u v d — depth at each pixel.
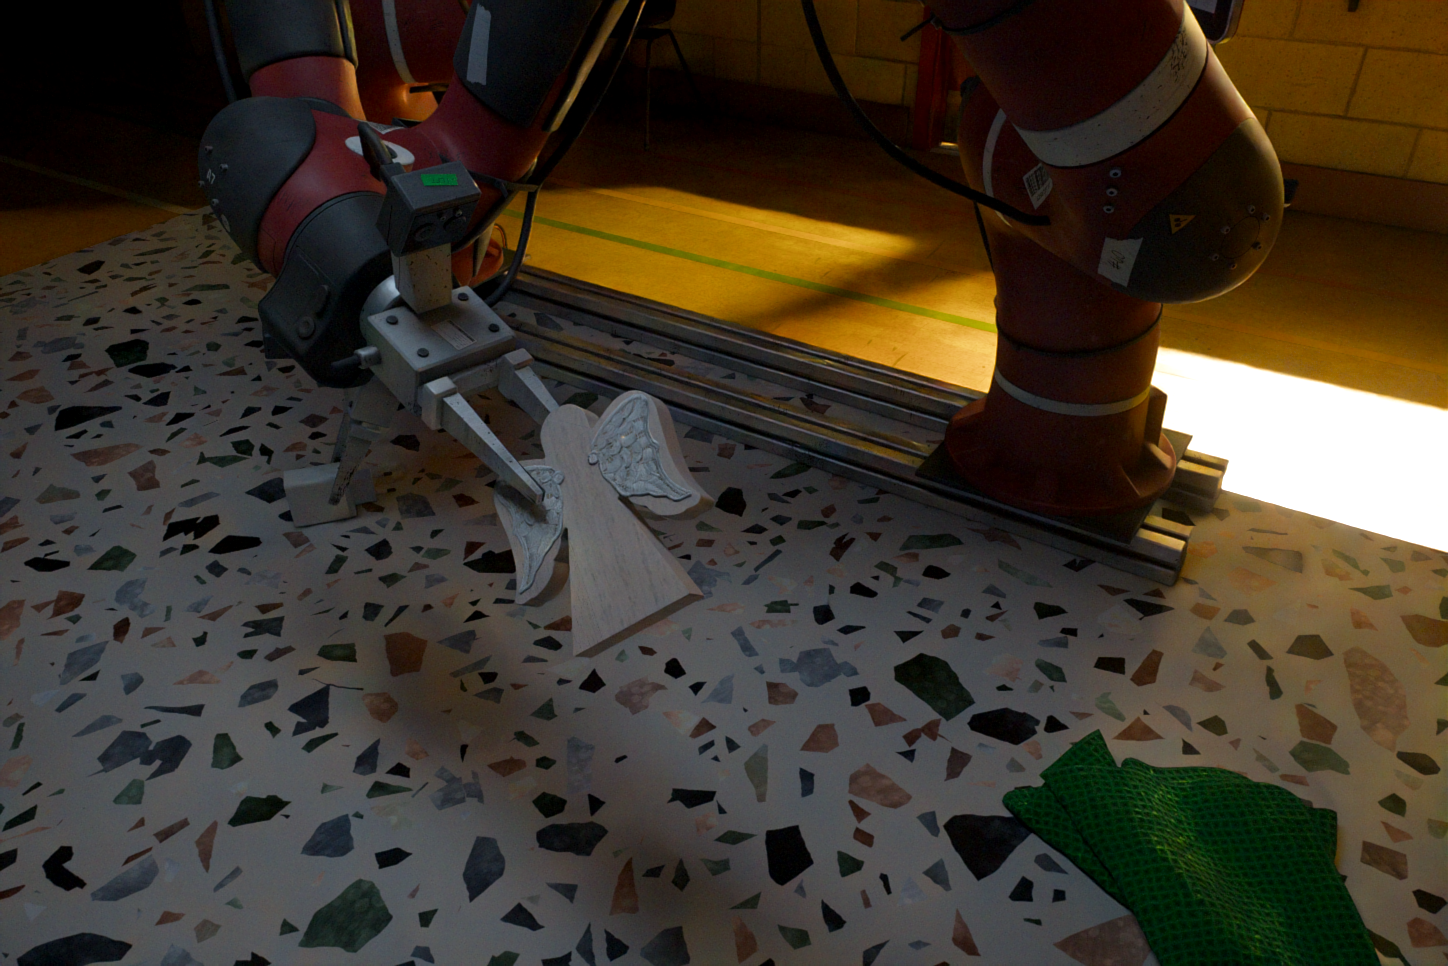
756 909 0.727
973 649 0.924
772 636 0.940
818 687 0.890
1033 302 0.953
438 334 0.629
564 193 4.287
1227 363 3.120
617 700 0.881
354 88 0.842
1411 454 2.735
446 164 0.589
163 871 0.759
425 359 0.613
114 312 1.463
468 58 0.743
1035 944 0.706
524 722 0.863
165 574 1.019
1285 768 0.820
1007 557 1.023
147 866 0.763
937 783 0.810
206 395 1.284
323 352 0.658
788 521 1.073
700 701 0.879
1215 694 0.880
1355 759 0.826
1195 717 0.861
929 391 1.192
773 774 0.818
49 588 1.005
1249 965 0.665
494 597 0.986
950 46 4.469
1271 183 0.689
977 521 1.066
